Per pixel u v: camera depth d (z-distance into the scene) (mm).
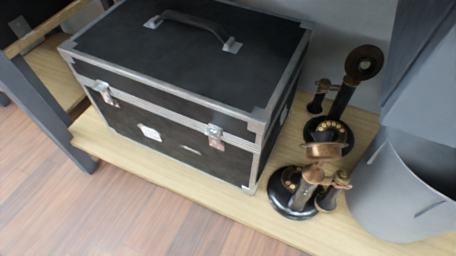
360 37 696
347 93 658
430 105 167
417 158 645
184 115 520
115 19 597
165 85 477
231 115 449
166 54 527
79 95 960
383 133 477
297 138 771
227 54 526
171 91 475
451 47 138
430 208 425
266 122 429
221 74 494
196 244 779
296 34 561
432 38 151
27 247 777
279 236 618
